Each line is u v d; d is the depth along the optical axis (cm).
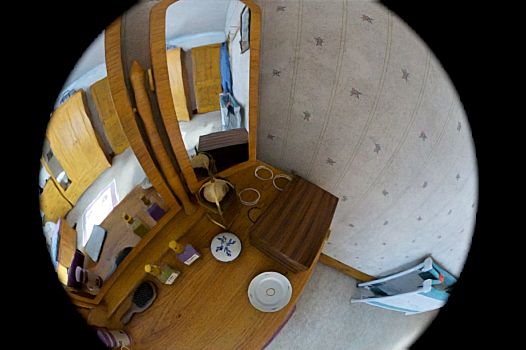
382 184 34.1
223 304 22.1
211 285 25.0
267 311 20.6
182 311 18.8
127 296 15.4
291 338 50.5
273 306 21.7
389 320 35.0
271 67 32.6
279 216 29.1
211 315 19.7
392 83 14.8
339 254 74.3
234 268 28.6
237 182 47.7
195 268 27.4
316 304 68.8
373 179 35.8
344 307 62.3
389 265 48.5
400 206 31.7
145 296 17.2
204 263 28.7
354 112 28.2
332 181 48.1
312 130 40.8
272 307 21.5
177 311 18.5
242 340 15.8
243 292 24.6
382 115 22.7
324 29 15.1
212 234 34.3
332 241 70.6
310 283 81.5
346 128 33.0
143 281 21.2
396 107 18.1
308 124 40.2
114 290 14.0
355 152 35.5
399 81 12.8
